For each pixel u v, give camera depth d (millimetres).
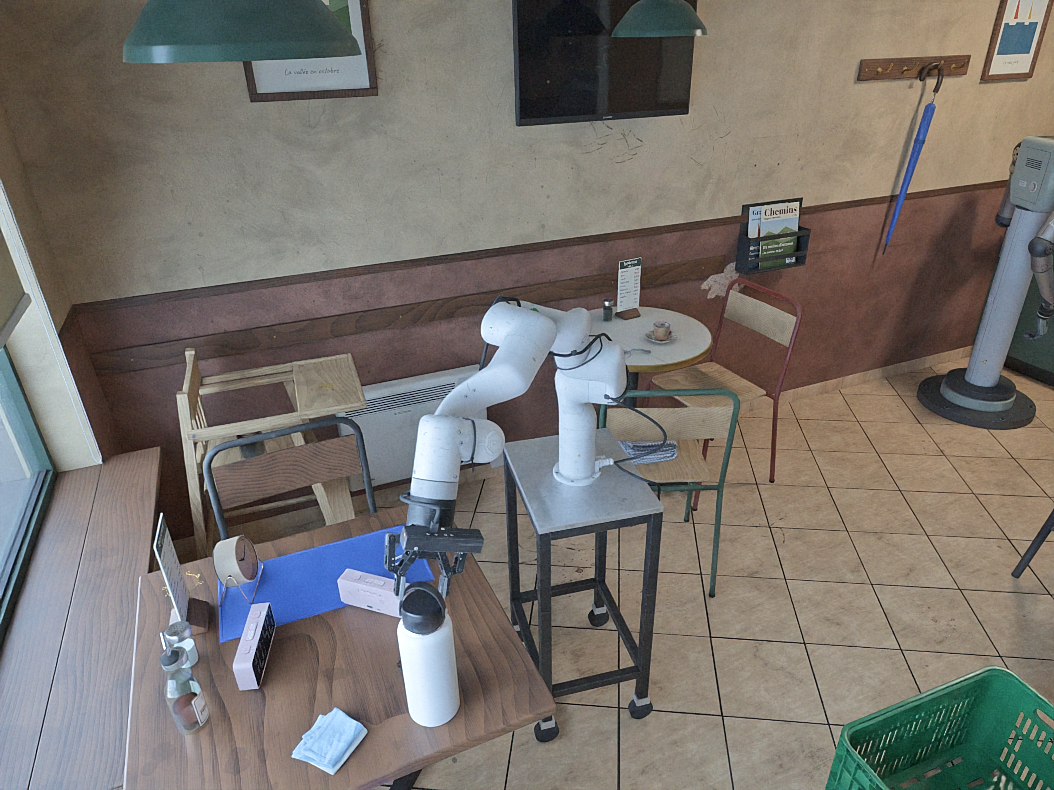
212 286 2368
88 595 1668
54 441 2102
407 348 2752
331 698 1258
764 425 3551
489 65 2424
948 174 3517
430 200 2542
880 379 3984
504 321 1314
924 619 2380
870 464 3220
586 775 1906
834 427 3521
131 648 1521
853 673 2188
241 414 2601
